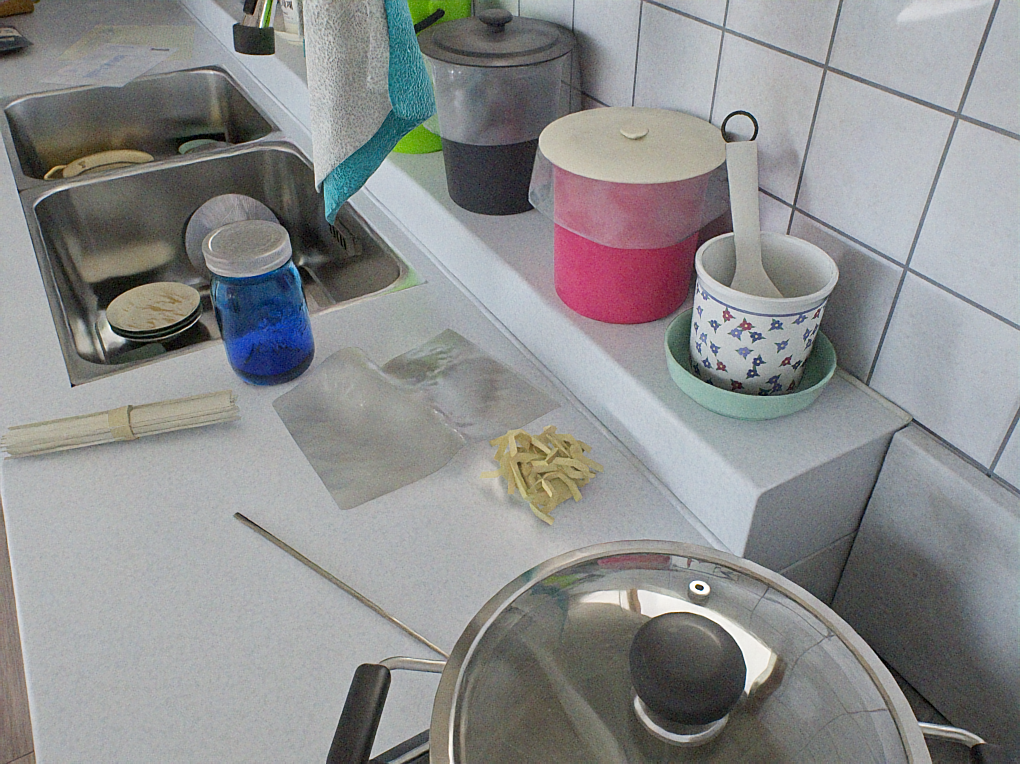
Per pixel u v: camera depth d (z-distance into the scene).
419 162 0.989
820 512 0.633
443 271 0.935
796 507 0.607
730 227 0.730
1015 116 0.489
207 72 1.468
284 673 0.546
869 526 0.667
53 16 1.718
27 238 1.000
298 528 0.643
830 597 0.736
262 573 0.609
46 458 0.705
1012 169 0.500
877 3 0.542
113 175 1.134
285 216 1.270
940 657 0.647
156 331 1.126
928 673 0.664
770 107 0.647
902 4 0.528
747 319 0.575
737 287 0.625
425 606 0.586
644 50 0.755
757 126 0.625
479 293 0.878
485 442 0.717
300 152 1.191
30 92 1.380
